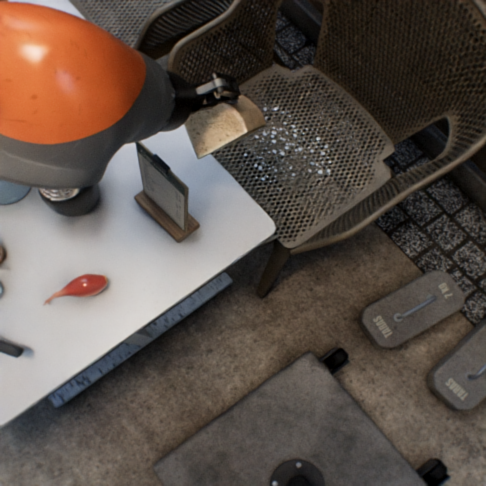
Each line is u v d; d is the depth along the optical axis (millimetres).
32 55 356
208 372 1521
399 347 1553
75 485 1431
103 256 898
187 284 887
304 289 1595
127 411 1487
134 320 869
